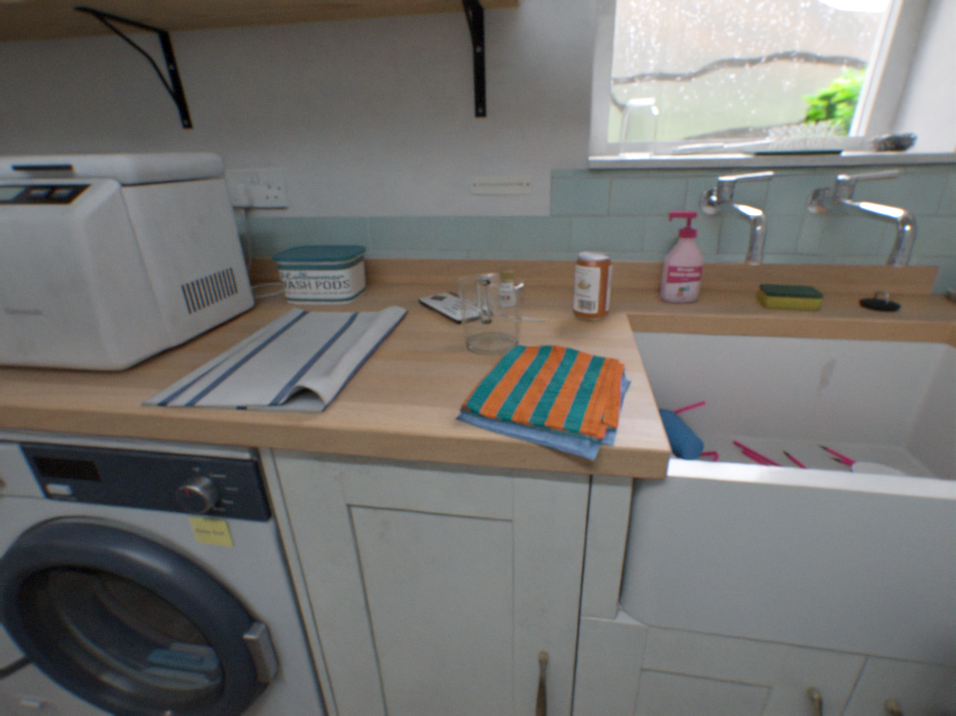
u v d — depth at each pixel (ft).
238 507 2.110
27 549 2.289
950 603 1.698
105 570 2.237
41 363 2.230
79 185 2.109
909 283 3.068
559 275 3.421
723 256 3.210
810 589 1.775
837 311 2.837
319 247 3.405
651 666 2.119
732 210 2.604
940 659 1.812
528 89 3.009
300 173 3.463
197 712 2.674
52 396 2.068
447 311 2.889
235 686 2.465
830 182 2.933
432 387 2.057
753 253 2.334
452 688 2.463
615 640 2.089
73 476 2.200
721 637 1.980
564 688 2.279
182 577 2.250
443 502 1.925
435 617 2.258
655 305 3.018
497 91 3.042
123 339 2.196
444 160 3.266
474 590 2.139
